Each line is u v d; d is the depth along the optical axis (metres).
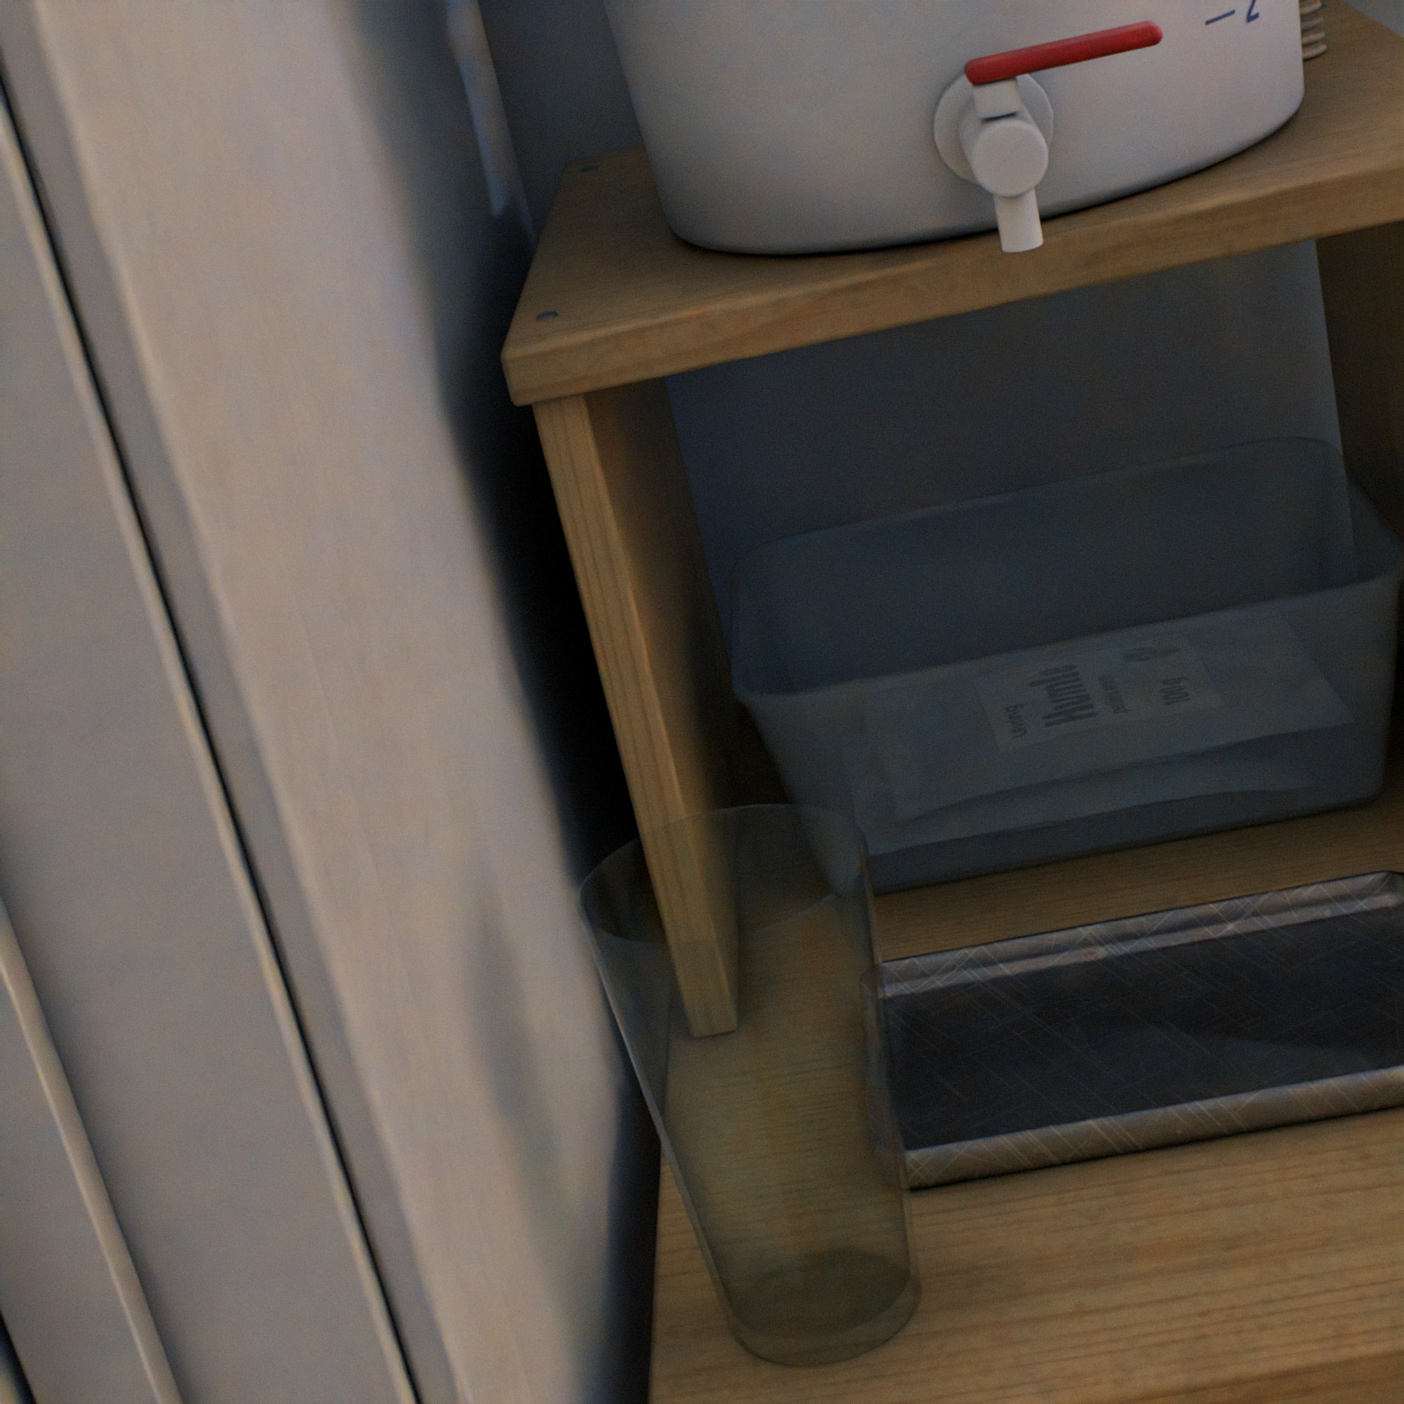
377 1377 0.563
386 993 0.569
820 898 1.032
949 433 1.212
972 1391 0.731
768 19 0.824
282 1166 0.543
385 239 0.811
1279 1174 0.793
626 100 1.158
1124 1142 0.817
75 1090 0.538
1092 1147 0.818
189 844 0.515
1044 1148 0.818
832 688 1.231
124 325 0.481
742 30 0.832
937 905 1.005
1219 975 0.904
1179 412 1.205
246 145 0.648
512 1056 0.758
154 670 0.501
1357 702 1.088
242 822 0.520
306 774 0.537
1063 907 0.981
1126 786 1.021
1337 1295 0.734
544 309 0.883
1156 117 0.830
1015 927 0.975
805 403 1.209
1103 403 1.204
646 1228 0.942
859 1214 0.824
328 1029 0.537
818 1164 0.856
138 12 0.570
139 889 0.519
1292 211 0.815
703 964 0.936
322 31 0.775
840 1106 0.886
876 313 0.832
